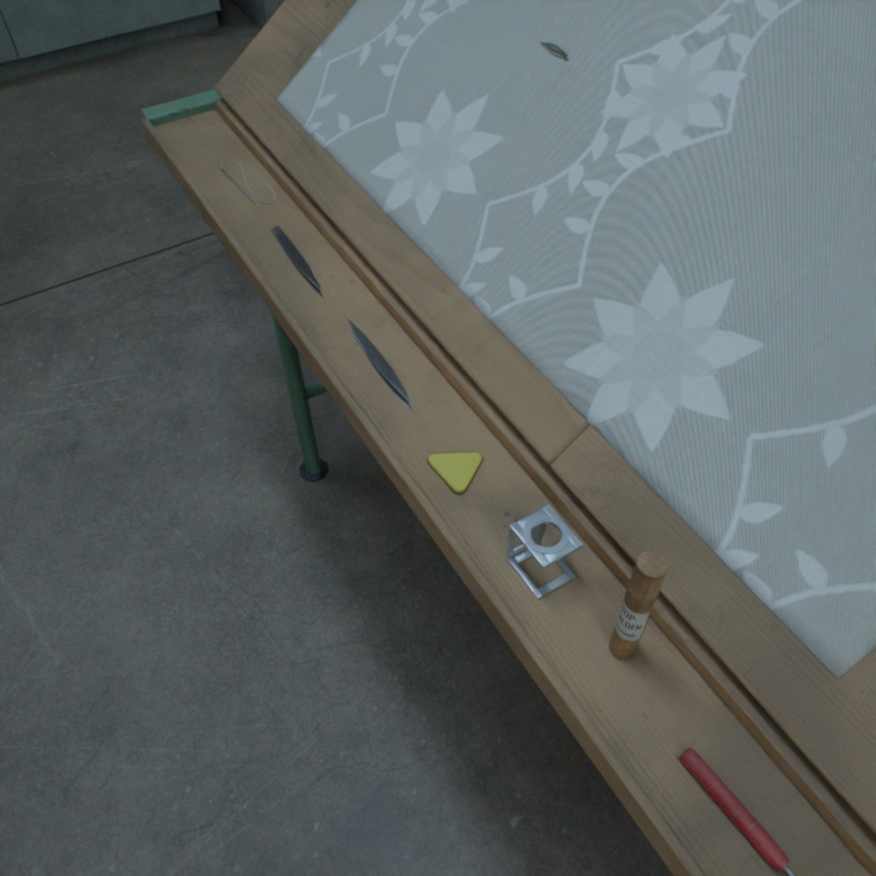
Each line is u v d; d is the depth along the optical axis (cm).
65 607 145.9
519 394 65.2
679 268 61.1
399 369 72.6
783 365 55.0
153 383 181.8
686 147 63.7
